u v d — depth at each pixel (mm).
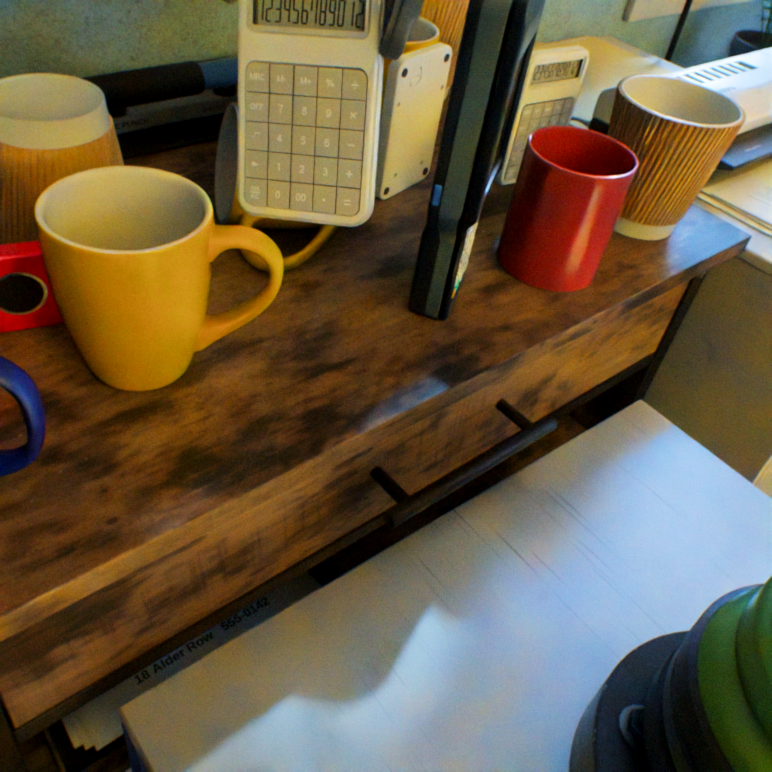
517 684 465
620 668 432
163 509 387
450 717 445
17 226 477
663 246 655
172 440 421
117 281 373
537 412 668
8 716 441
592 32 1159
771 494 990
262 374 470
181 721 423
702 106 646
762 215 754
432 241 492
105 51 702
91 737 561
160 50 735
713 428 813
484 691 459
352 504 540
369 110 378
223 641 630
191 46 753
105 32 692
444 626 488
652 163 605
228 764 410
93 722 570
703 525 580
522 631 493
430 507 786
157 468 406
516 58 397
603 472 607
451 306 539
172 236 447
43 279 453
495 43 395
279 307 522
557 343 550
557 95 660
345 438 440
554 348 552
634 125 597
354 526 564
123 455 409
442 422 556
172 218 440
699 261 644
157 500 390
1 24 633
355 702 444
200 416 437
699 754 330
